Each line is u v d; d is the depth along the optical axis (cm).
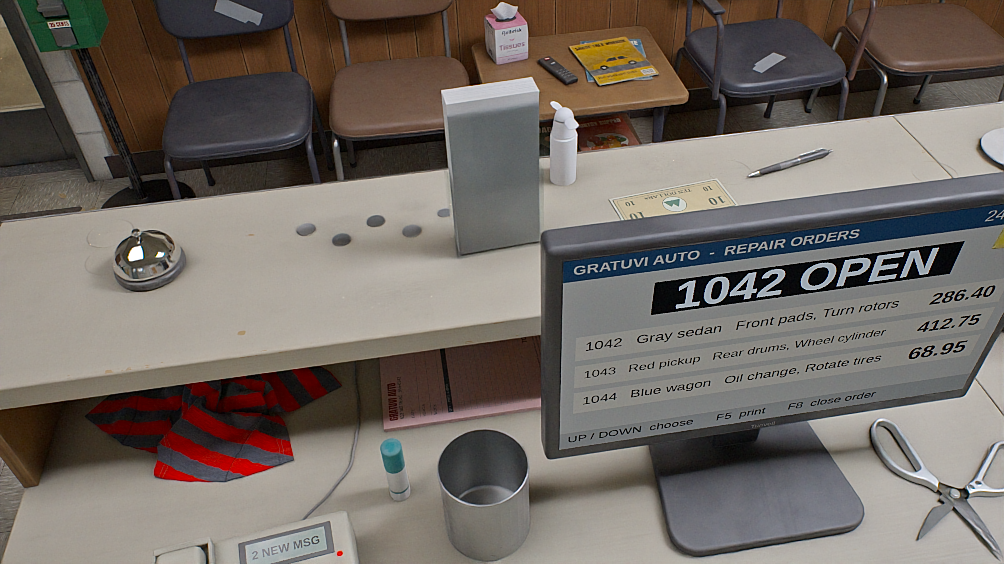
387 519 97.4
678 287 74.7
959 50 263.7
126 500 100.7
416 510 98.1
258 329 92.9
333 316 94.0
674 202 107.1
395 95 256.9
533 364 113.6
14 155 311.5
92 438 107.9
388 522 97.1
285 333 92.2
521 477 94.5
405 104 252.1
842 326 82.2
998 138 114.0
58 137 309.4
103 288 99.0
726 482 97.8
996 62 261.4
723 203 106.5
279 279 99.0
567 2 286.6
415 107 250.4
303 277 99.1
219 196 112.2
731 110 326.1
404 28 283.9
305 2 272.5
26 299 98.1
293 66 273.6
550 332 76.5
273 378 112.9
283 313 94.6
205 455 104.9
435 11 266.8
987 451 101.2
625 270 72.3
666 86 253.7
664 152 115.8
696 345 80.7
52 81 278.1
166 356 90.3
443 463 91.1
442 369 113.6
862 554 91.9
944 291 81.0
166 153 242.0
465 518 87.4
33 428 103.3
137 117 290.9
